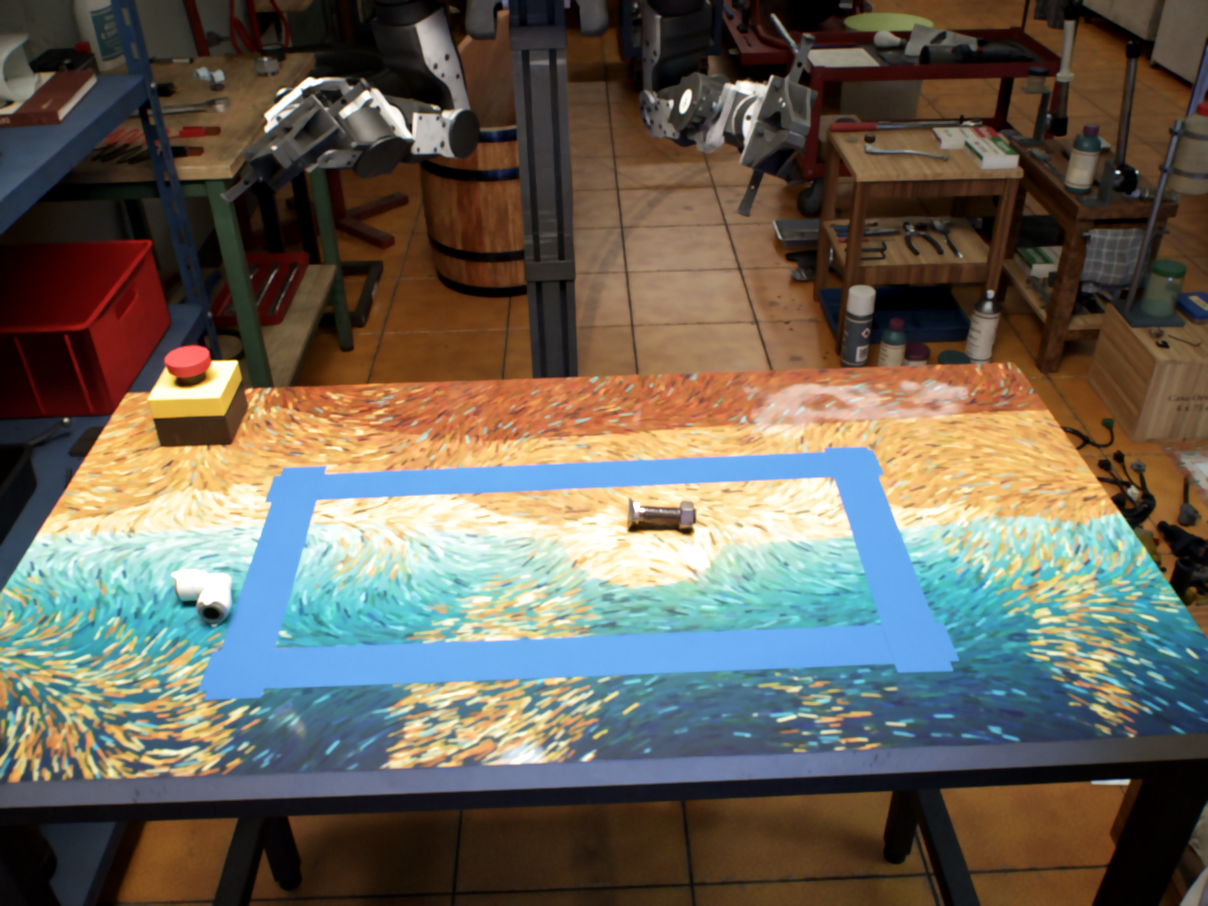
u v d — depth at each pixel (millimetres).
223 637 806
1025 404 1054
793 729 723
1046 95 2683
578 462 986
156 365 1718
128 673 776
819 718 731
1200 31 4461
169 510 937
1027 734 715
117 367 1612
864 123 2719
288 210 3637
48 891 824
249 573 865
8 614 830
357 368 2741
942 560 864
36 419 1590
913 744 711
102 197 1848
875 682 757
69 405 1580
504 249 2958
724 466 976
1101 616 807
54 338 1517
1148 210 2410
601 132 4252
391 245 3368
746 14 4815
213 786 706
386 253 3327
